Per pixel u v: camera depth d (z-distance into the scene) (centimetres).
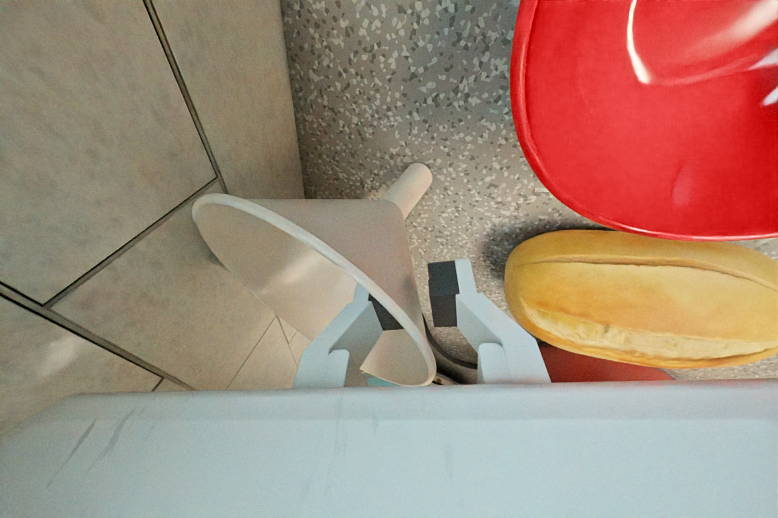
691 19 8.6
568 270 13.6
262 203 7.6
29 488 5.4
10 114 6.3
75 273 8.6
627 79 10.0
